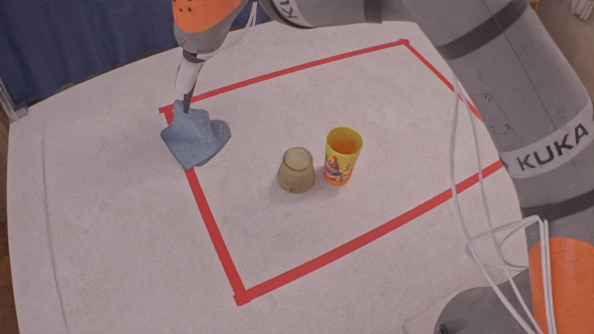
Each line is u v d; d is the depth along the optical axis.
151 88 1.018
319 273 0.744
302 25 0.474
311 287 0.726
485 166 0.940
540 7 2.393
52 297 0.642
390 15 0.438
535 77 0.287
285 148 0.923
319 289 0.724
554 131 0.302
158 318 0.658
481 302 0.580
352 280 0.740
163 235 0.763
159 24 1.049
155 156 0.880
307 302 0.707
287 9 0.439
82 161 0.854
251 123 0.962
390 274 0.752
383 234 0.805
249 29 1.209
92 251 0.720
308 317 0.689
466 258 0.781
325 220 0.816
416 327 0.672
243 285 0.717
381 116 1.012
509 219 0.847
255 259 0.752
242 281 0.722
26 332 0.582
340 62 1.135
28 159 0.840
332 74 1.098
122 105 0.973
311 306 0.703
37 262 0.681
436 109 1.049
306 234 0.793
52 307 0.629
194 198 0.822
